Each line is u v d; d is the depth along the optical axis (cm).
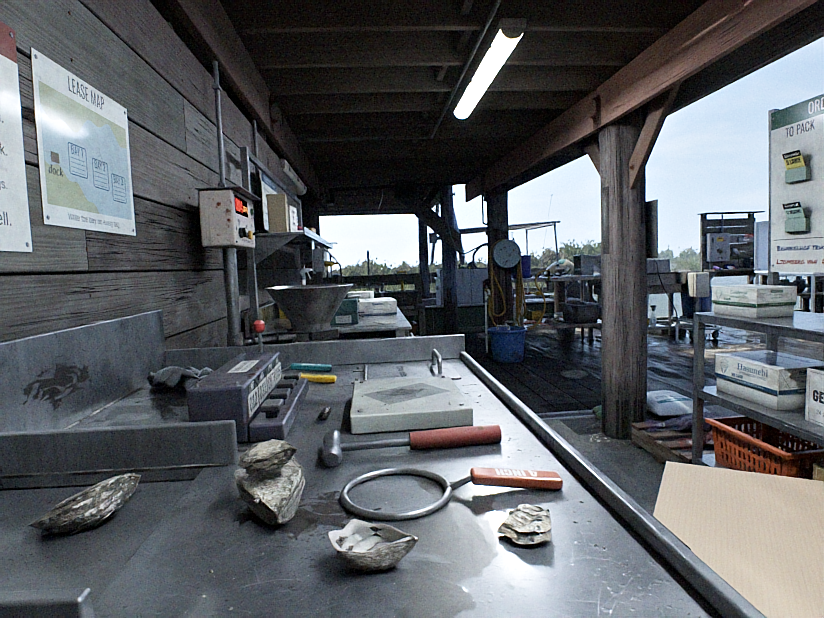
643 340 314.8
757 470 211.1
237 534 46.9
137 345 109.8
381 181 678.4
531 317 682.6
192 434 63.4
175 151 151.7
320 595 37.5
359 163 528.5
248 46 256.1
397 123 384.0
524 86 309.0
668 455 270.9
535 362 574.6
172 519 50.1
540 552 41.9
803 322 193.0
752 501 140.6
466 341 750.5
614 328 315.8
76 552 47.2
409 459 63.8
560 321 631.0
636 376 314.4
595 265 675.1
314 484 57.4
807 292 840.8
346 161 527.3
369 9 220.6
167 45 147.8
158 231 136.8
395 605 36.1
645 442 295.1
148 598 37.6
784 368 200.2
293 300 176.1
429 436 66.3
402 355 128.8
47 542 49.2
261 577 40.0
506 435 71.0
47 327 86.8
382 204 1094.6
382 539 43.0
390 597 37.0
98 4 107.8
